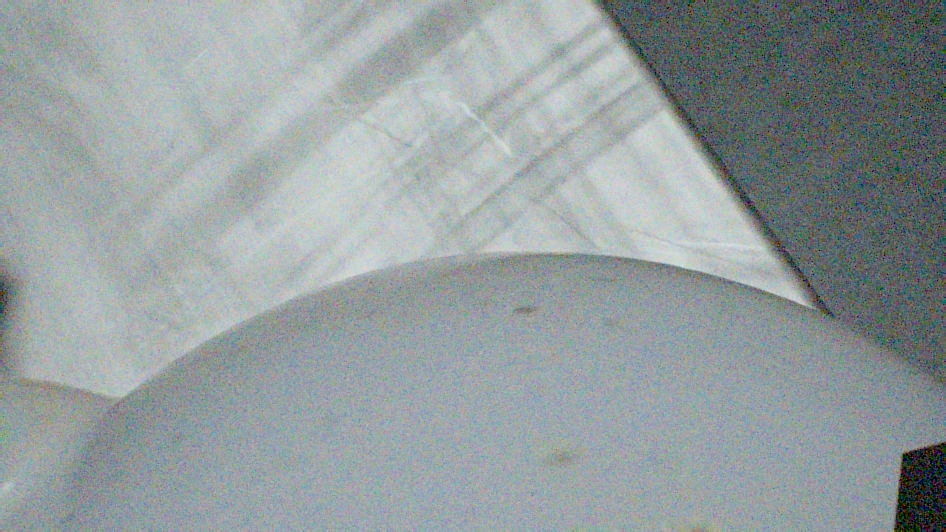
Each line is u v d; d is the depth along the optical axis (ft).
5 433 0.384
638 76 1.297
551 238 1.273
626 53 1.303
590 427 0.314
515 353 0.332
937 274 4.151
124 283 1.294
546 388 0.323
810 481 0.310
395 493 0.306
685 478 0.306
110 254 1.300
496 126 1.297
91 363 1.282
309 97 1.316
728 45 4.332
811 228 4.204
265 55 1.327
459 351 0.334
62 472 0.358
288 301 0.386
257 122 1.315
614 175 1.281
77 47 1.342
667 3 4.372
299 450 0.319
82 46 1.342
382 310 0.354
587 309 0.346
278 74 1.322
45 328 1.291
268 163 1.306
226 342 0.370
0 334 1.293
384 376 0.331
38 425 0.390
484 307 0.348
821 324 0.364
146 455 0.338
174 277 1.292
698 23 4.352
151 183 1.311
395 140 1.302
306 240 1.289
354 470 0.312
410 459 0.312
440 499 0.303
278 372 0.343
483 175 1.289
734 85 4.306
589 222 1.274
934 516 0.207
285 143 1.309
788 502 0.305
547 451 0.310
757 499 0.304
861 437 0.324
